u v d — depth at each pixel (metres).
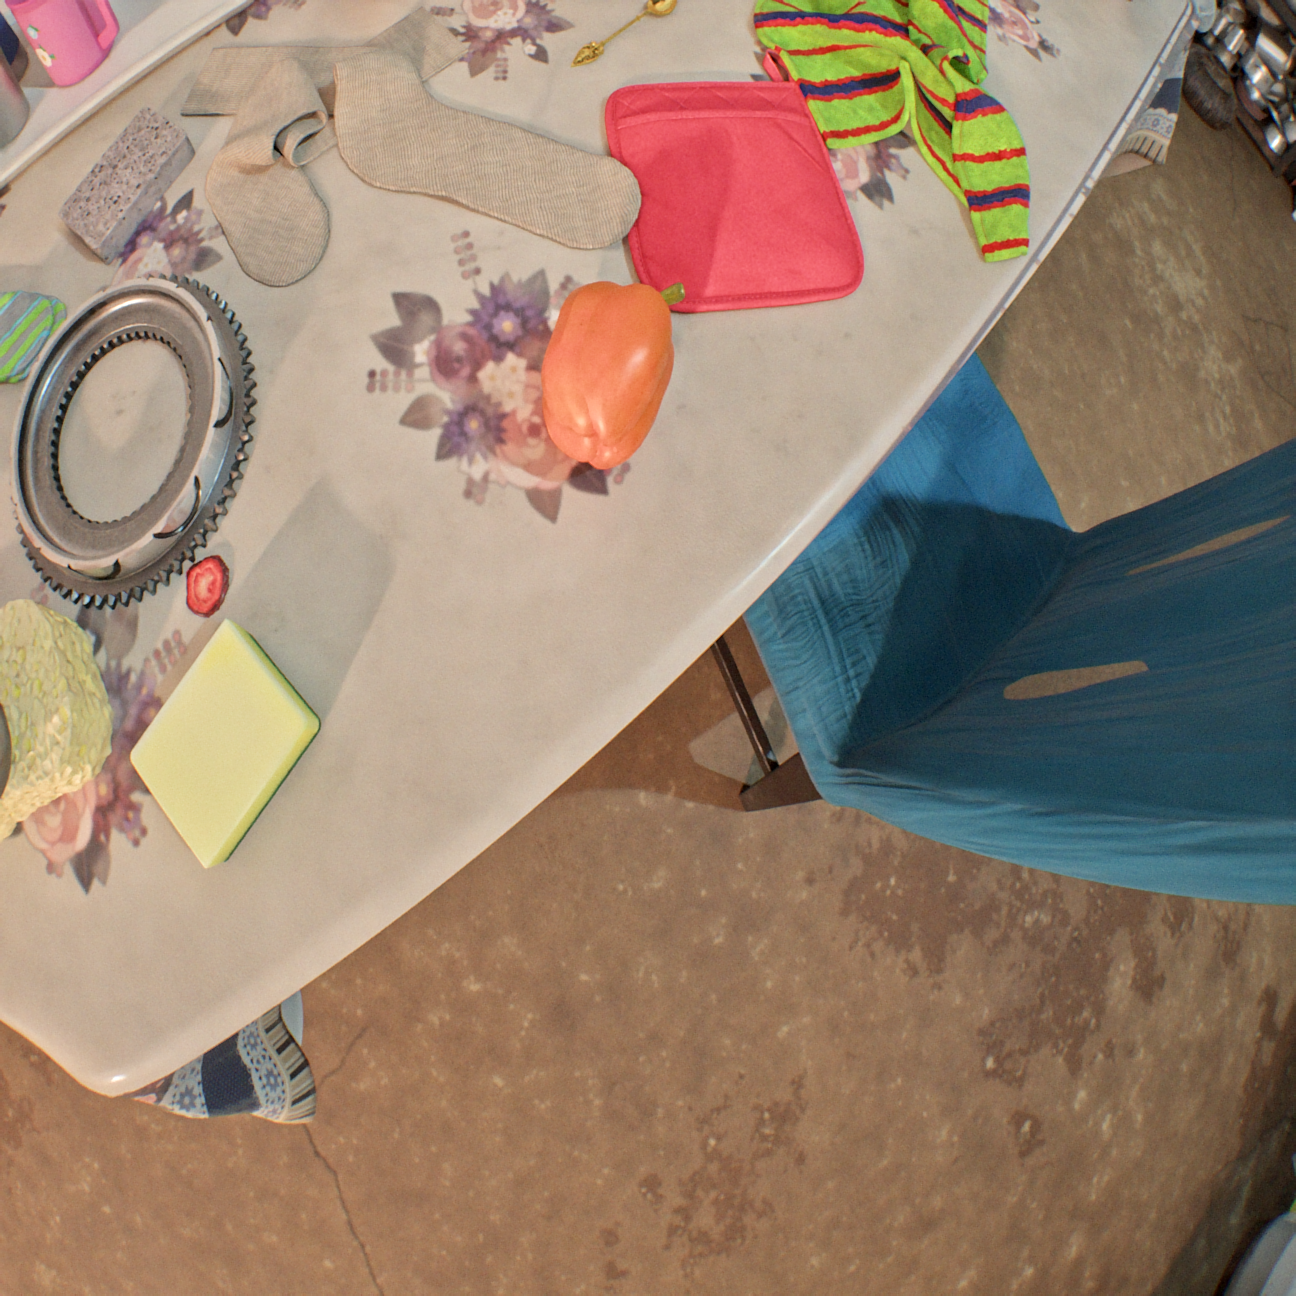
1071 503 1.173
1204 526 0.422
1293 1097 0.537
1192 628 0.324
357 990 0.942
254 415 0.411
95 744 0.324
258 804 0.313
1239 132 1.632
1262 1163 0.497
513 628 0.360
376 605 0.368
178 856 0.319
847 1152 0.794
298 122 0.475
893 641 0.648
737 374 0.409
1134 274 1.378
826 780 0.638
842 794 0.610
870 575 0.672
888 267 0.434
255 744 0.312
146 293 0.426
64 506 0.382
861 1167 0.779
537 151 0.471
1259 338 1.302
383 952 0.965
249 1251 0.756
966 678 0.636
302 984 0.286
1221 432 1.205
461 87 0.502
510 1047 0.907
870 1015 0.881
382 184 0.467
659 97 0.485
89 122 0.521
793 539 0.359
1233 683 0.239
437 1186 0.818
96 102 0.499
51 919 0.300
